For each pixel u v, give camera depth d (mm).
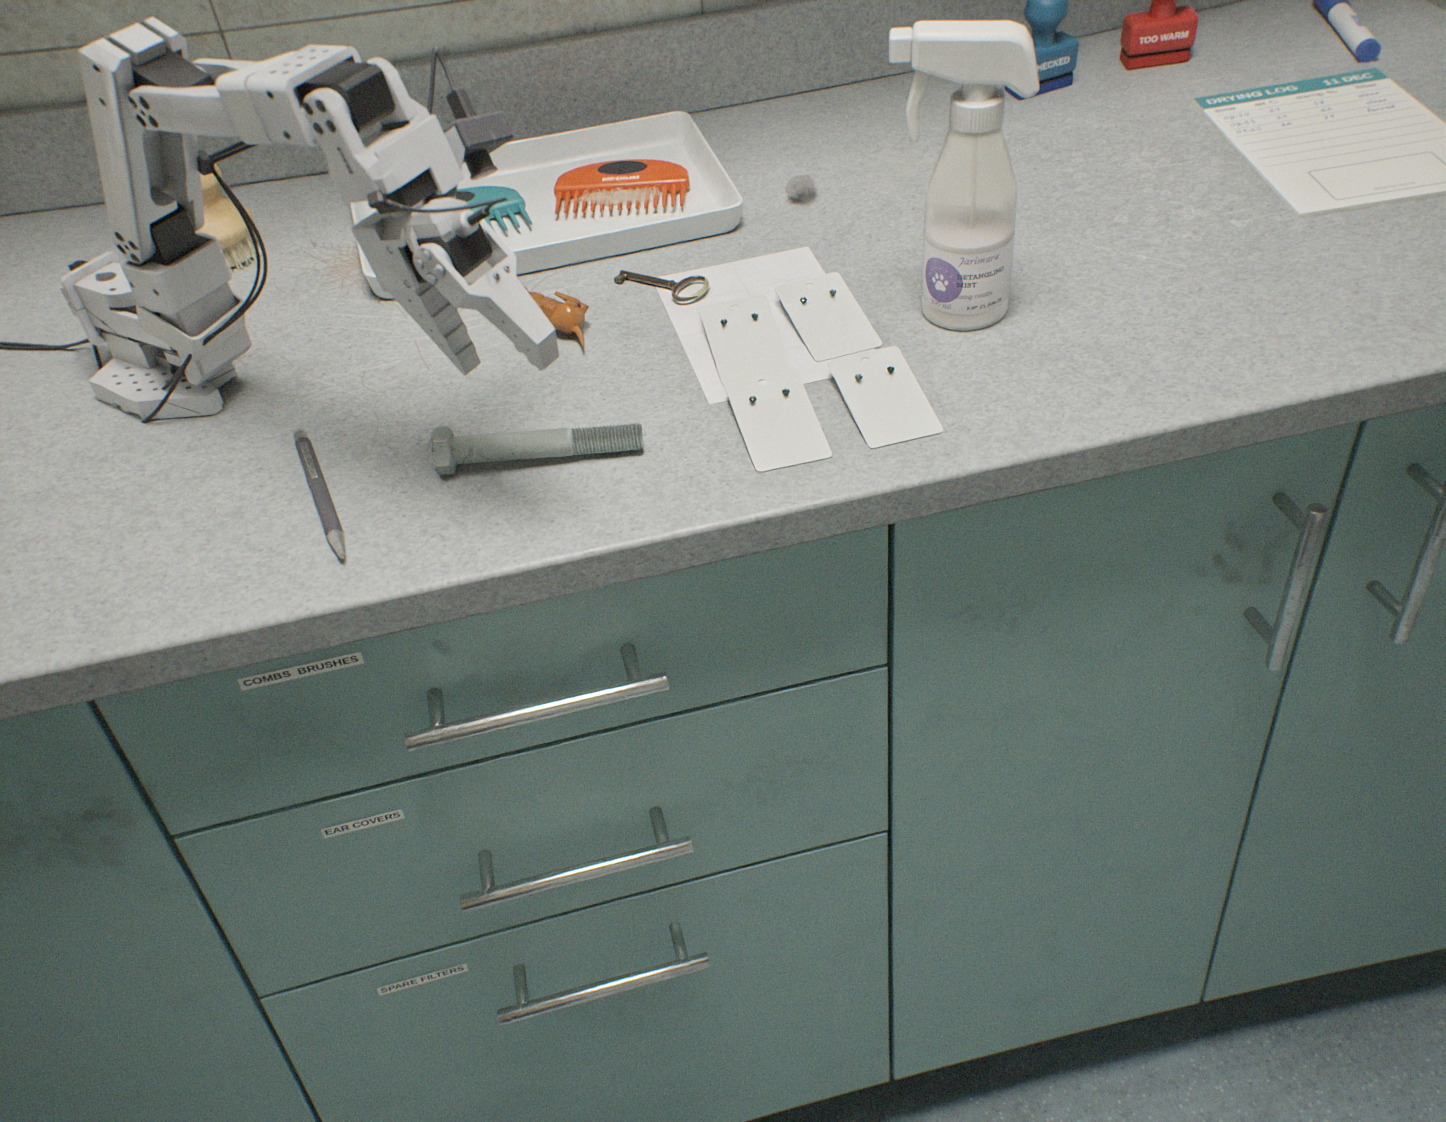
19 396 976
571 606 863
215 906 960
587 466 870
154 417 941
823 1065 1311
